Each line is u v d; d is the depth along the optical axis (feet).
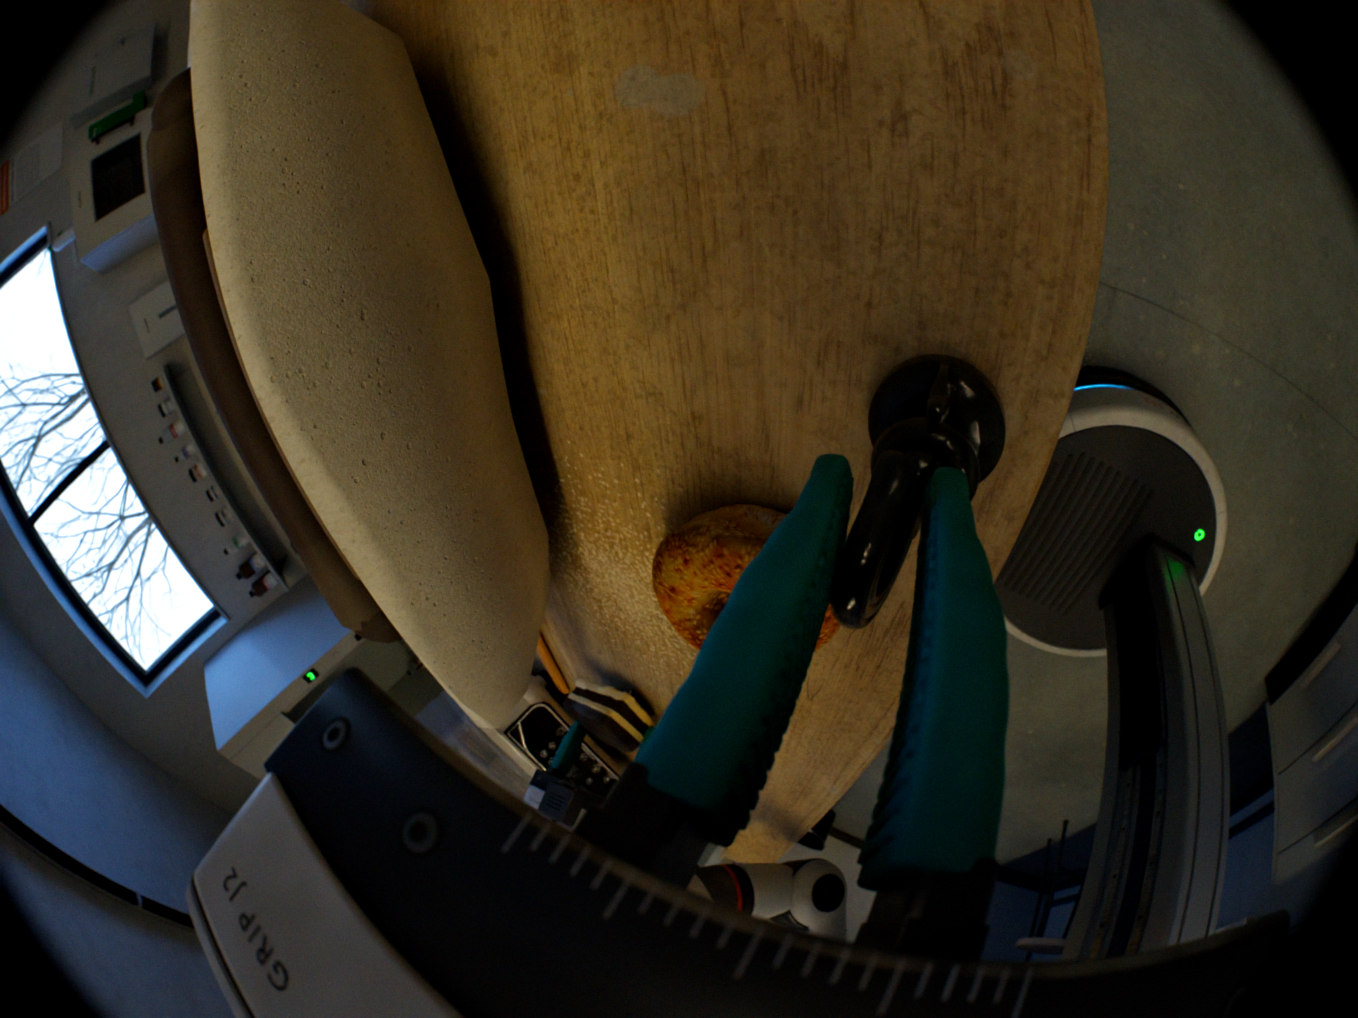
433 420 0.488
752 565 0.217
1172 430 1.068
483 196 0.564
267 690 4.537
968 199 0.250
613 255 0.506
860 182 0.298
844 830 7.741
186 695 4.448
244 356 0.265
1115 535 1.493
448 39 0.377
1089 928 0.513
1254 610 1.175
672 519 0.744
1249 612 1.221
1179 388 1.337
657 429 0.644
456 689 0.642
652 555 0.845
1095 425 1.366
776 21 0.224
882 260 0.333
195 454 4.289
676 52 0.290
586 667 1.565
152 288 2.627
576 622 1.334
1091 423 1.378
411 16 0.357
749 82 0.284
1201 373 1.170
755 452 0.559
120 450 3.026
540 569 0.849
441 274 0.442
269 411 0.304
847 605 0.244
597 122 0.392
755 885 1.140
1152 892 0.377
